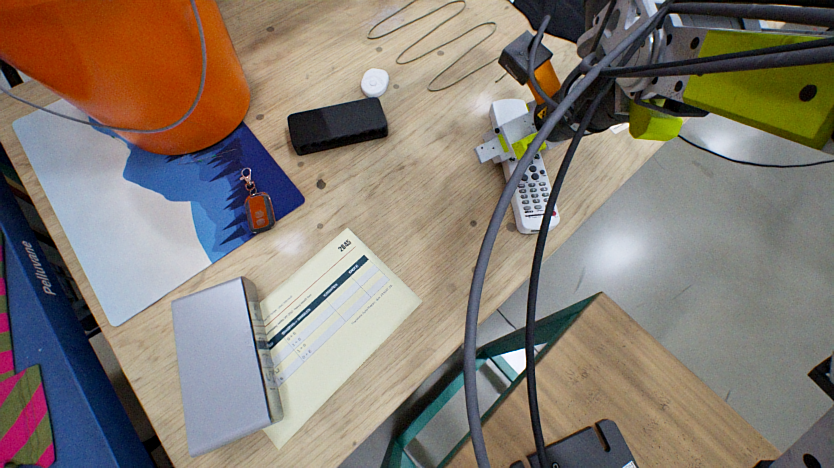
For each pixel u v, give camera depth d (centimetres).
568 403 39.8
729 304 132.0
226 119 49.1
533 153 18.1
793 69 14.9
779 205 150.0
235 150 50.9
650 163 156.7
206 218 46.5
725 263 138.5
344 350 40.6
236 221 46.5
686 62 15.0
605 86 19.6
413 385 39.4
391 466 71.6
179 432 36.9
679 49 21.9
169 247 44.7
